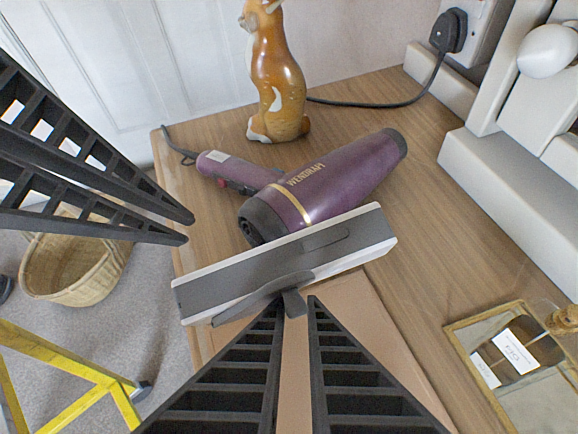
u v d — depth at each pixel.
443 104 0.524
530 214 0.334
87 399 0.813
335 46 0.885
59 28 1.088
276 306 0.167
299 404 0.283
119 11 1.113
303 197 0.328
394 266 0.359
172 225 0.411
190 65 1.315
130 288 1.216
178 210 0.173
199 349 0.318
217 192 0.439
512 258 0.356
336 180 0.345
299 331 0.320
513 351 0.266
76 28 1.101
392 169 0.404
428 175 0.435
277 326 0.139
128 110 1.360
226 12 1.218
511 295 0.332
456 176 0.418
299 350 0.309
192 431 0.085
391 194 0.420
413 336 0.313
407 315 0.326
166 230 0.165
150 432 0.083
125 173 0.167
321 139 0.491
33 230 0.141
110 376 0.811
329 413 0.097
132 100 1.336
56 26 1.080
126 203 1.470
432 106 0.522
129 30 1.158
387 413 0.097
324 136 0.494
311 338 0.129
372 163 0.371
